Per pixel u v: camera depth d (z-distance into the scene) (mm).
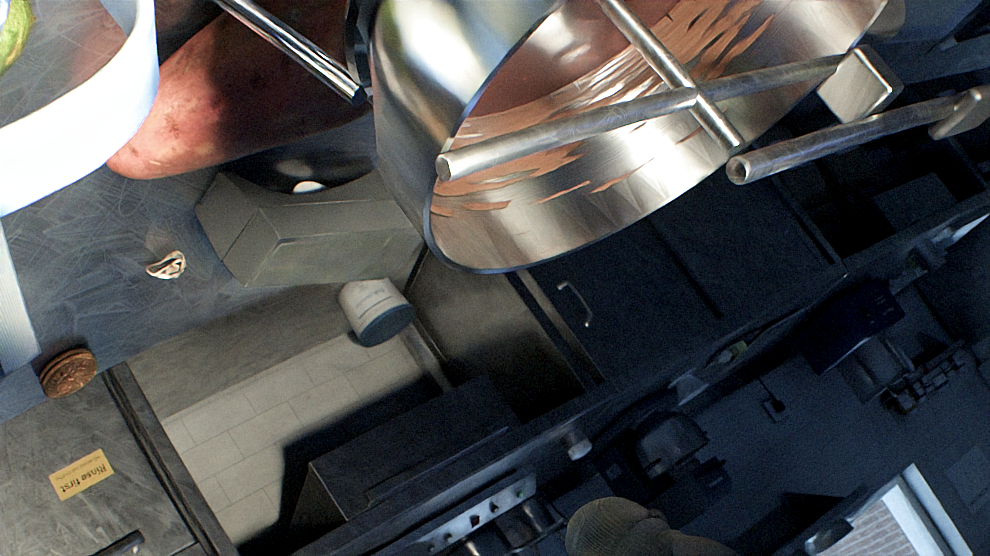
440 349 2770
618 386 2217
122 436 1728
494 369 2601
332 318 2559
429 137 174
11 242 442
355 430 2674
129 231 515
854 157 3425
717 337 2395
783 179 3216
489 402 2071
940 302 3843
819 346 3179
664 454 2520
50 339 555
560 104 274
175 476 1767
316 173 597
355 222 576
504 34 153
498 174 267
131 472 1715
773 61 264
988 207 3300
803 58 258
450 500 2092
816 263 2708
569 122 188
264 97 385
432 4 159
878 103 239
